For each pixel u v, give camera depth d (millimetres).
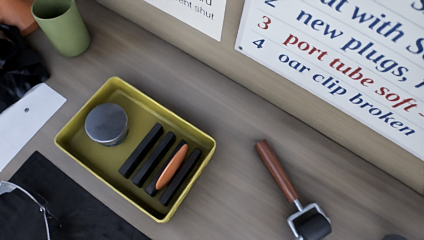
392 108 357
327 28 323
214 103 518
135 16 563
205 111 510
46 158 448
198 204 440
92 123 437
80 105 495
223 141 488
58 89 505
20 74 508
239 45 440
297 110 501
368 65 329
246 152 483
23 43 518
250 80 512
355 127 445
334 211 451
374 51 309
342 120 450
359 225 444
